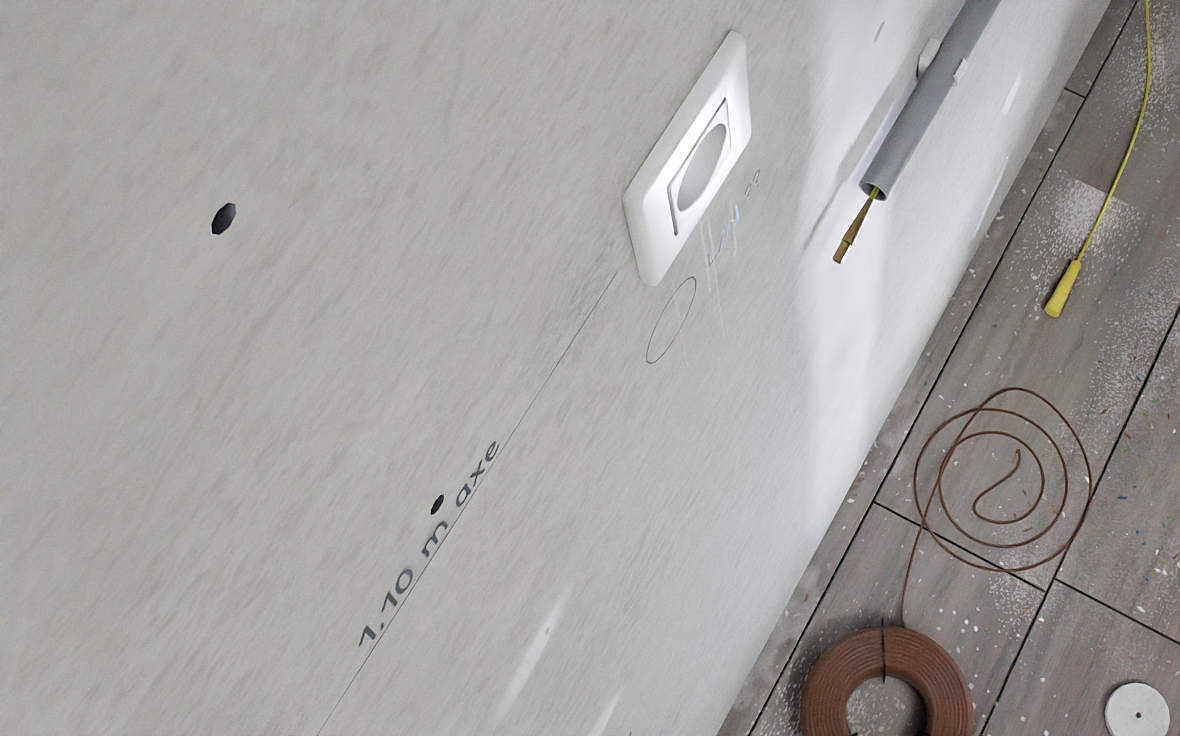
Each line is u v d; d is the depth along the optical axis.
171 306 0.360
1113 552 1.700
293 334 0.419
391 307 0.467
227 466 0.418
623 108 0.571
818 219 0.961
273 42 0.351
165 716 0.449
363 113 0.402
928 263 1.509
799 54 0.758
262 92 0.356
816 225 0.963
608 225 0.612
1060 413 1.764
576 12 0.496
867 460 1.741
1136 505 1.722
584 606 0.849
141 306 0.349
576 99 0.527
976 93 1.318
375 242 0.439
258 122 0.360
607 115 0.560
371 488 0.512
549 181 0.537
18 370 0.320
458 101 0.448
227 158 0.355
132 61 0.310
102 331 0.340
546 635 0.800
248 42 0.343
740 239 0.810
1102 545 1.703
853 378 1.386
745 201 0.786
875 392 1.568
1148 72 1.956
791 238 0.917
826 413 1.332
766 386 1.043
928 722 1.587
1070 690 1.636
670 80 0.604
